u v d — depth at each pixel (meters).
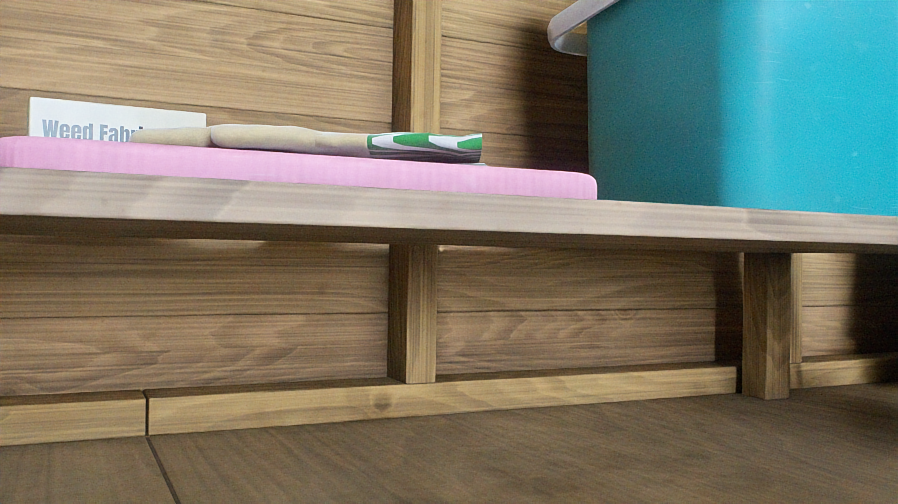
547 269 1.110
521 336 1.092
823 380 1.247
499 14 1.079
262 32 0.945
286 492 0.643
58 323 0.853
